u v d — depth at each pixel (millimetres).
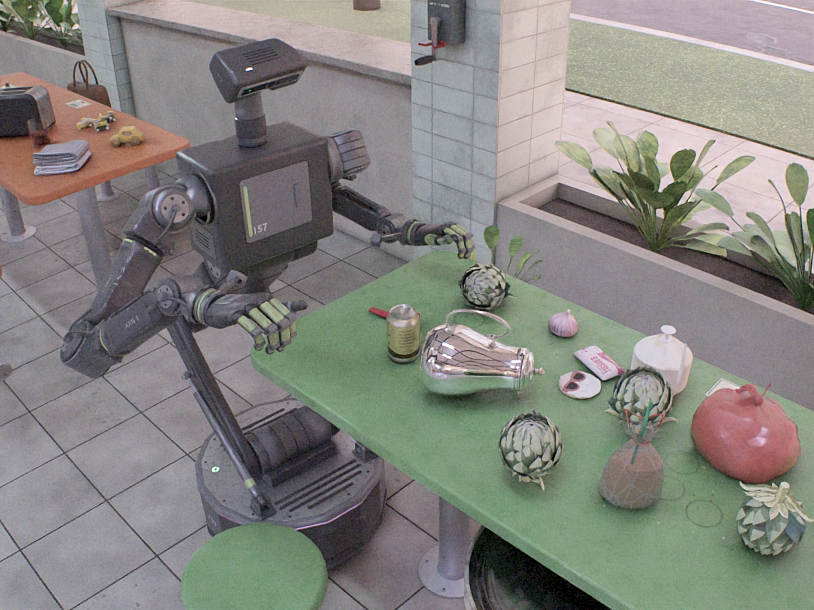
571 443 1418
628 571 1167
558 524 1254
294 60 1501
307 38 3488
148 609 1968
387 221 1900
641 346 1496
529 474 1268
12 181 2541
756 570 1152
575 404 1512
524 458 1251
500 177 2835
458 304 1825
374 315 1791
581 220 2891
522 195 2929
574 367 1613
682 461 1368
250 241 1619
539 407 1507
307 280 3400
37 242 3776
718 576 1148
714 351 2455
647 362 1464
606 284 2668
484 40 2580
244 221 1588
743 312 2321
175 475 2398
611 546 1211
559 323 1688
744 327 2339
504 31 2533
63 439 2537
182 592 1499
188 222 1507
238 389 2764
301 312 3185
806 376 2243
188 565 1555
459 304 1825
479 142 2791
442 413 1498
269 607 1471
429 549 2146
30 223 3968
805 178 2265
